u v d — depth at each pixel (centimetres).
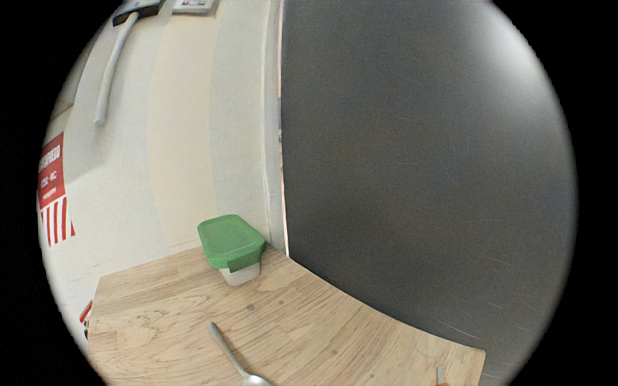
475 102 10.2
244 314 18.2
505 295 8.4
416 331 13.6
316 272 45.1
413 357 10.3
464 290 14.6
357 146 26.7
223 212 38.9
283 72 38.1
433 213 18.6
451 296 16.4
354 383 9.2
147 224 25.3
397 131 20.4
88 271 11.1
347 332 15.7
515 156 7.6
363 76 21.6
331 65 25.7
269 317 18.2
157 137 23.8
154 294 17.3
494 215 11.3
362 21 16.7
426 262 20.1
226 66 29.2
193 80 25.2
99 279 12.8
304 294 22.3
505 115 7.3
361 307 19.3
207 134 31.9
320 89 29.7
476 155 12.3
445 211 17.1
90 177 12.5
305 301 21.0
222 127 33.9
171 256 28.3
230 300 20.3
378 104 21.4
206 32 21.3
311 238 43.5
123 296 13.4
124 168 19.5
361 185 27.9
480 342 9.5
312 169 37.5
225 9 20.3
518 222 8.1
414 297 22.0
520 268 7.1
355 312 18.6
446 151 15.5
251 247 22.7
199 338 13.0
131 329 9.0
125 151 18.9
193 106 27.6
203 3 13.8
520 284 6.5
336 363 11.9
